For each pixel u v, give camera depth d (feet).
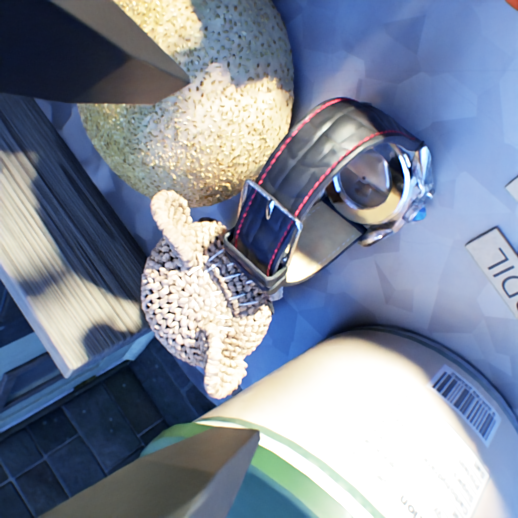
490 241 0.707
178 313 0.701
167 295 0.712
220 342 0.653
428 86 0.699
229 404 0.729
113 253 1.242
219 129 0.735
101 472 6.707
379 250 0.838
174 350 0.734
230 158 0.769
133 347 6.991
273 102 0.756
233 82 0.710
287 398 0.689
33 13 0.199
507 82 0.636
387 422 0.653
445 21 0.657
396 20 0.696
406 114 0.732
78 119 1.259
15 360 4.388
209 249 0.718
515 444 0.743
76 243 1.208
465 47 0.653
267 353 1.106
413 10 0.678
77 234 1.222
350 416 0.651
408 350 0.792
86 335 1.105
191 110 0.722
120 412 7.218
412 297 0.828
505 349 0.757
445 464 0.636
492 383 0.790
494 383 0.788
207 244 0.714
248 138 0.760
